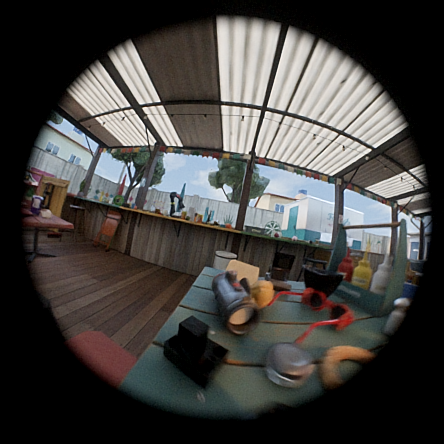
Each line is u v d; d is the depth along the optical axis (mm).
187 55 849
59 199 969
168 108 1672
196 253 2072
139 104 1484
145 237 2138
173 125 2045
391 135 969
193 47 768
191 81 1205
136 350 509
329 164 2190
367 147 1333
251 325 170
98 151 2446
